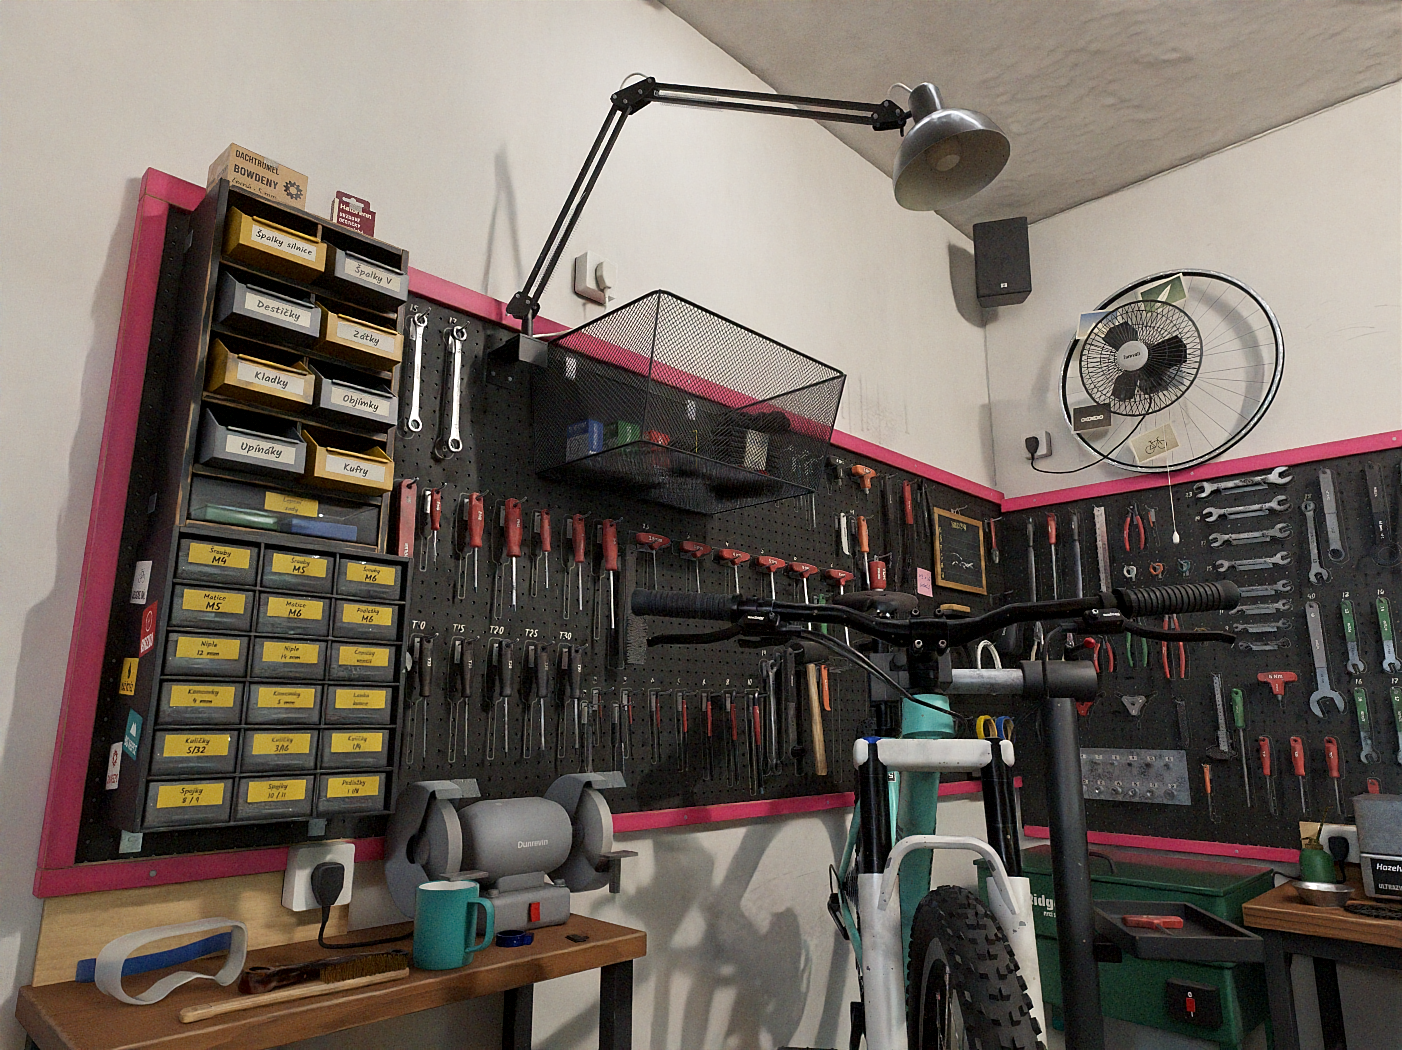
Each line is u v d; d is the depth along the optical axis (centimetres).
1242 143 270.0
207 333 117.2
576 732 161.0
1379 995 218.1
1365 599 230.4
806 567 219.0
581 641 170.4
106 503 116.7
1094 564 280.6
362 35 158.4
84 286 121.7
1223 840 244.4
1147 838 256.6
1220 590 99.2
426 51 167.7
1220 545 256.2
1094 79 245.1
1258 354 258.8
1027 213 309.7
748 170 235.2
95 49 127.1
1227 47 233.0
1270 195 263.1
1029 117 260.6
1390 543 225.8
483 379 163.3
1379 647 226.8
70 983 106.5
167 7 135.1
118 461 118.4
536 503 167.7
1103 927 147.6
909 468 264.7
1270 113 258.1
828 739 220.3
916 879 117.5
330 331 124.4
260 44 144.7
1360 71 241.3
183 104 134.6
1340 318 245.8
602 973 132.3
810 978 205.9
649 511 188.3
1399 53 234.7
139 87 130.5
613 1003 129.7
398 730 125.2
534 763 159.0
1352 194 248.3
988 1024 64.3
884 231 282.4
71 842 108.8
